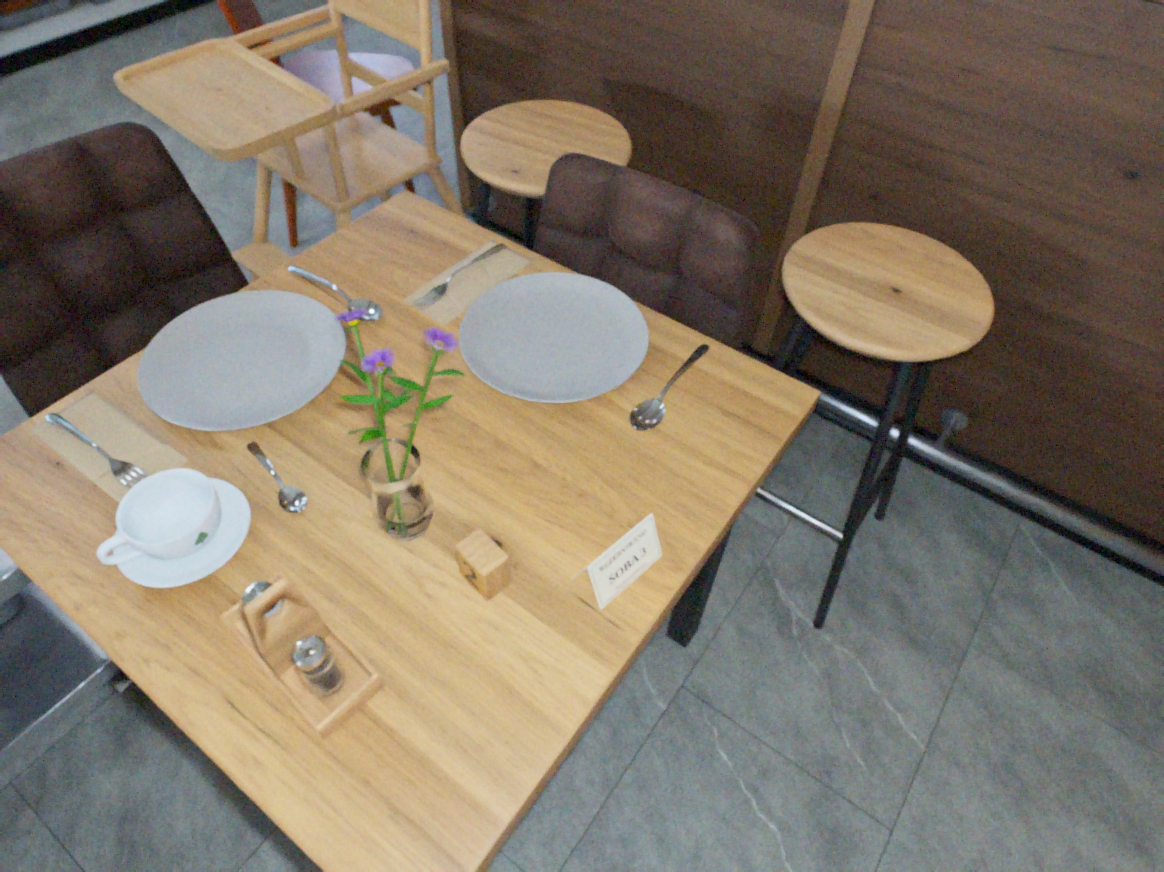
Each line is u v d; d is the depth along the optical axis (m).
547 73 1.852
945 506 1.833
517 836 1.342
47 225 1.159
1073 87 1.228
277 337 1.062
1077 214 1.340
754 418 1.000
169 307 1.368
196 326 1.063
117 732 1.437
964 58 1.296
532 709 0.744
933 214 1.495
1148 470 1.556
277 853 1.314
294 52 3.304
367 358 0.720
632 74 1.709
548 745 0.723
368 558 0.848
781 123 1.568
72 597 0.807
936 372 1.715
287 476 0.918
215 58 1.587
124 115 2.916
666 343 1.089
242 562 0.840
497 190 2.230
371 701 0.745
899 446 1.573
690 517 0.896
